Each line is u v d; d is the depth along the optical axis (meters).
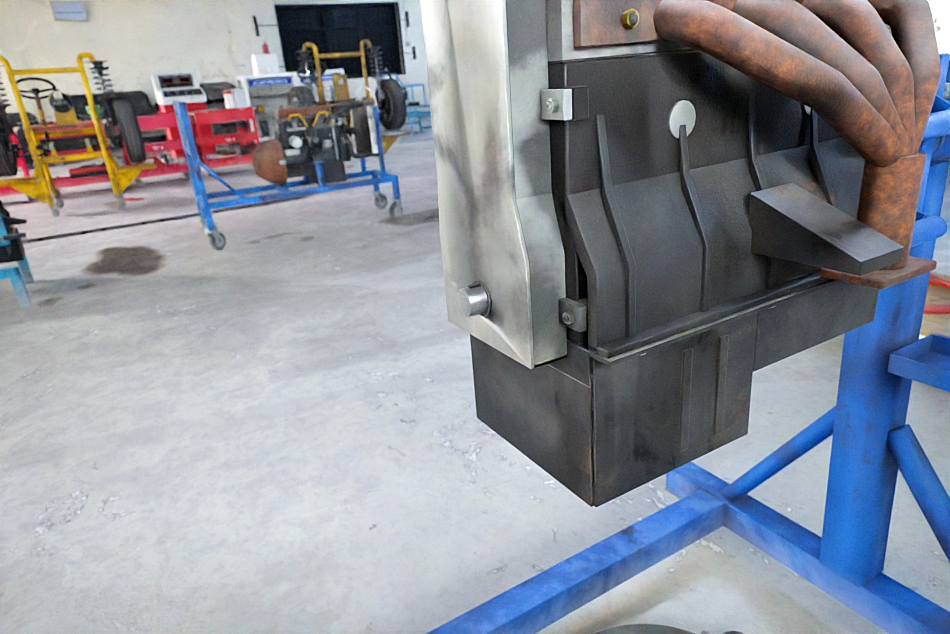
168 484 1.888
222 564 1.556
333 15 12.902
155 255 4.519
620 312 0.543
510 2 0.476
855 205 0.674
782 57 0.501
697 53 0.555
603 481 0.602
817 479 1.682
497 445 1.939
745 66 0.505
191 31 11.769
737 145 0.612
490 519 1.628
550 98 0.501
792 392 2.101
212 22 11.897
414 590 1.428
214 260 4.269
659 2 0.511
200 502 1.794
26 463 2.065
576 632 1.293
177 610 1.434
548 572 1.207
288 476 1.875
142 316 3.315
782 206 0.580
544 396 0.631
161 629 1.388
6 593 1.532
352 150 4.816
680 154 0.570
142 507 1.795
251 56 11.343
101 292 3.772
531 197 0.532
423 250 4.104
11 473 2.017
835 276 0.634
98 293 3.758
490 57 0.501
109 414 2.330
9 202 7.350
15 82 5.947
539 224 0.535
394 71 13.940
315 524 1.665
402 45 13.755
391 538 1.591
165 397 2.422
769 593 1.350
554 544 1.528
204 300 3.485
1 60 5.859
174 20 11.596
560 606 1.171
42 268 4.407
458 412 2.142
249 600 1.442
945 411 1.937
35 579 1.567
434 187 6.258
